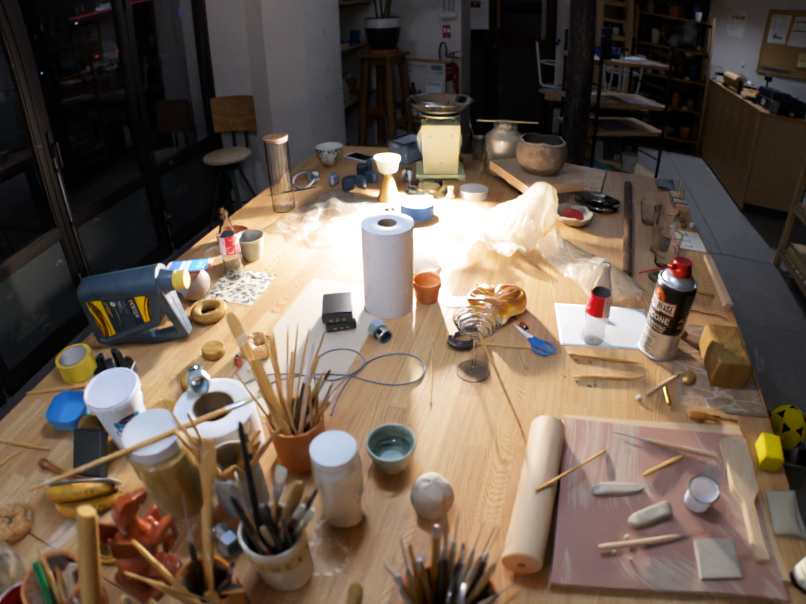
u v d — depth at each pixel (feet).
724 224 11.797
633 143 13.665
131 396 2.815
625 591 2.155
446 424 3.230
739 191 12.646
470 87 16.449
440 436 3.147
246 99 10.325
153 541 2.098
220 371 3.693
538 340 3.868
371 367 3.710
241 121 10.692
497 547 2.469
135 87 8.454
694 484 2.519
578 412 3.255
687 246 5.141
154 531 2.116
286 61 10.754
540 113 18.038
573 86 9.619
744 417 3.053
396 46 13.339
